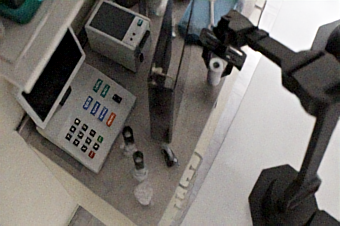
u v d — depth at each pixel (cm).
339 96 48.2
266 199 79.8
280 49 60.1
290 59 56.0
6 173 122.2
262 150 87.7
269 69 92.9
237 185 88.0
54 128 109.9
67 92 109.6
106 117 107.1
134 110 108.0
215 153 179.8
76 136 107.6
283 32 94.0
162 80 99.9
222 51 86.6
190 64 105.4
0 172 118.8
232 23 72.8
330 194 76.9
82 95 109.8
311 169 61.3
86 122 107.9
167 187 97.4
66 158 111.3
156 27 113.6
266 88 91.8
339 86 48.7
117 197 102.1
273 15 187.3
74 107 109.5
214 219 88.0
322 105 49.4
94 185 105.8
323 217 72.0
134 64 107.1
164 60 95.3
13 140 117.0
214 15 104.8
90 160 105.5
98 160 105.0
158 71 78.2
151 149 102.4
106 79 109.5
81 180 107.8
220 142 180.3
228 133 93.0
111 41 105.5
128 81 111.7
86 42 121.5
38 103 99.8
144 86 109.1
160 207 96.5
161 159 100.4
